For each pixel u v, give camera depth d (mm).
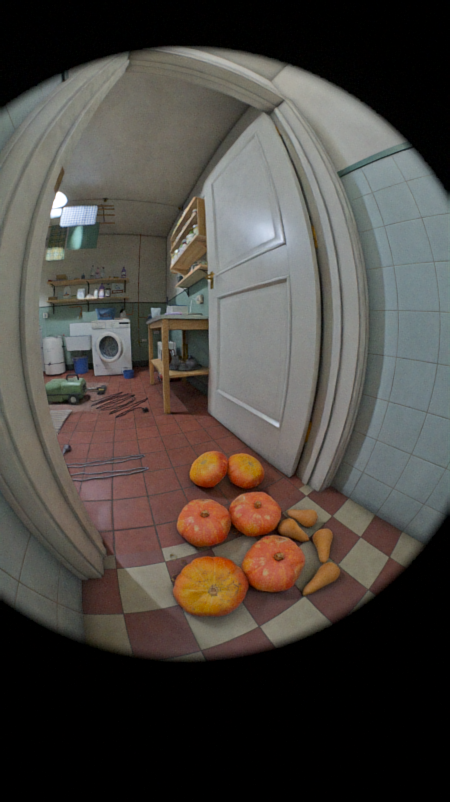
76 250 2632
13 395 179
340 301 459
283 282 662
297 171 456
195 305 1958
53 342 2383
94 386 2046
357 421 454
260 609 123
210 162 1243
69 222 1516
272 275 704
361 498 347
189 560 314
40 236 212
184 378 2304
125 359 2648
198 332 1920
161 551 344
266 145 484
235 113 598
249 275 850
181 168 1377
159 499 574
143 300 3180
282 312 688
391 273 303
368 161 186
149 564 293
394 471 262
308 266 525
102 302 2942
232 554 324
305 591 128
